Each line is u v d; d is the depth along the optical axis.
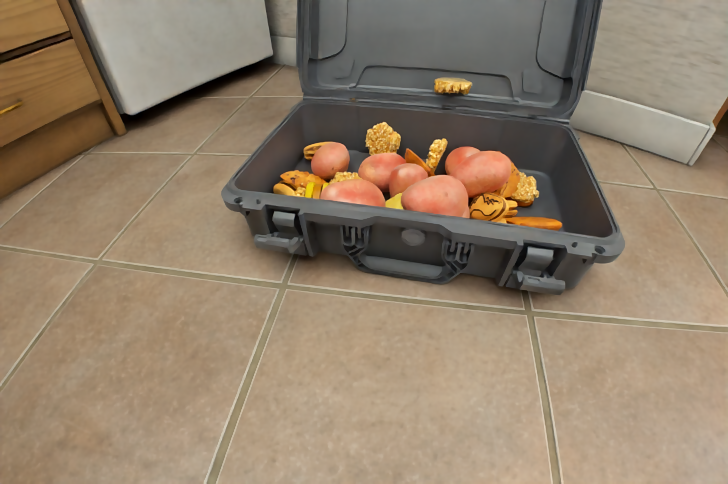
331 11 0.575
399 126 0.583
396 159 0.518
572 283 0.393
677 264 0.429
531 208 0.512
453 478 0.271
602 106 0.649
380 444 0.294
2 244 0.498
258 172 0.480
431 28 0.554
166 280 0.434
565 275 0.384
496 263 0.397
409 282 0.423
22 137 0.581
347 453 0.289
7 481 0.258
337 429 0.304
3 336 0.371
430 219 0.363
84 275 0.445
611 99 0.630
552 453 0.281
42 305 0.406
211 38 0.819
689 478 0.251
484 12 0.526
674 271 0.420
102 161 0.674
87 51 0.619
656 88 0.577
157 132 0.755
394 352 0.357
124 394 0.325
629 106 0.618
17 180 0.614
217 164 0.636
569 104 0.516
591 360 0.340
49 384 0.329
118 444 0.290
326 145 0.542
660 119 0.596
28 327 0.381
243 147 0.678
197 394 0.327
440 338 0.367
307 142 0.635
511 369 0.339
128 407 0.316
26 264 0.462
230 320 0.390
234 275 0.438
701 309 0.375
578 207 0.439
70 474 0.267
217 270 0.445
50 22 0.530
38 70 0.547
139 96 0.730
